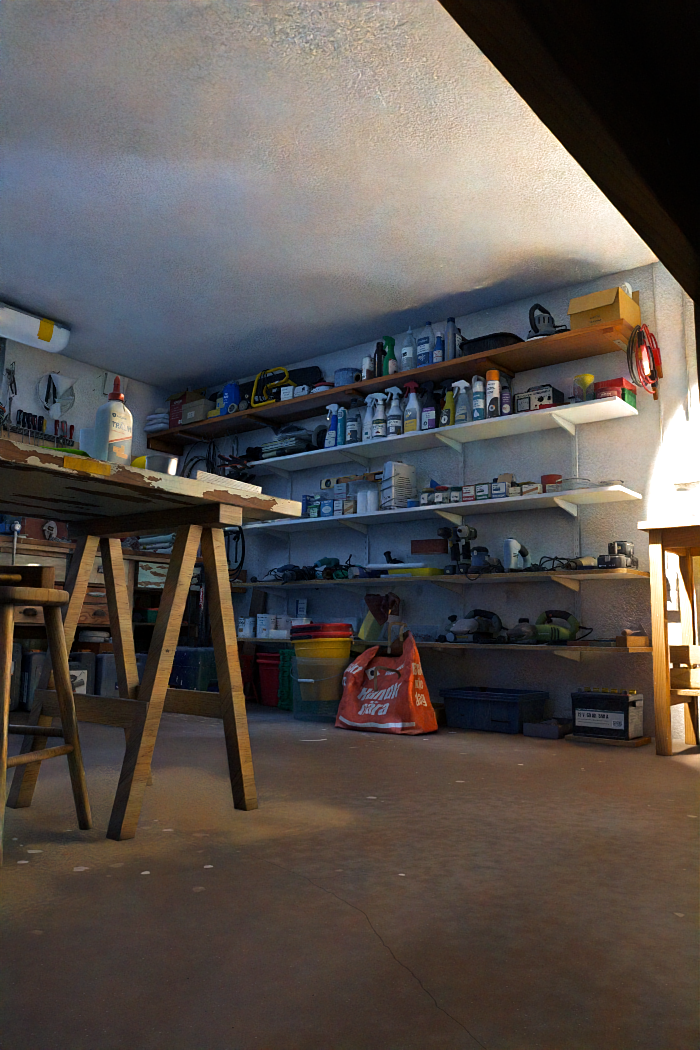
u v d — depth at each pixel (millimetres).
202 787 2050
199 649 3916
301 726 3411
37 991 870
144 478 1526
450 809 1847
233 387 4884
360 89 2379
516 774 2322
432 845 1529
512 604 3705
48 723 1832
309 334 4401
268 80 2344
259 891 1238
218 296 3934
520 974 944
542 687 3554
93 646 4249
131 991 879
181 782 2110
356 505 4092
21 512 1894
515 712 3266
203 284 3801
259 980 917
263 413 4647
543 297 3801
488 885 1287
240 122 2546
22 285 3905
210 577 1786
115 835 1518
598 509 3488
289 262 3538
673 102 547
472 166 2770
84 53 2232
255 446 5024
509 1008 856
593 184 2862
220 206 3069
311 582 4136
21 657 3742
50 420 4754
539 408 3422
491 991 898
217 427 4988
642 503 3362
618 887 1280
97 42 2189
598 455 3519
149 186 2936
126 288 3888
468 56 2227
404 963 974
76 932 1047
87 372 4984
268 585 4350
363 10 2064
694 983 918
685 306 3343
